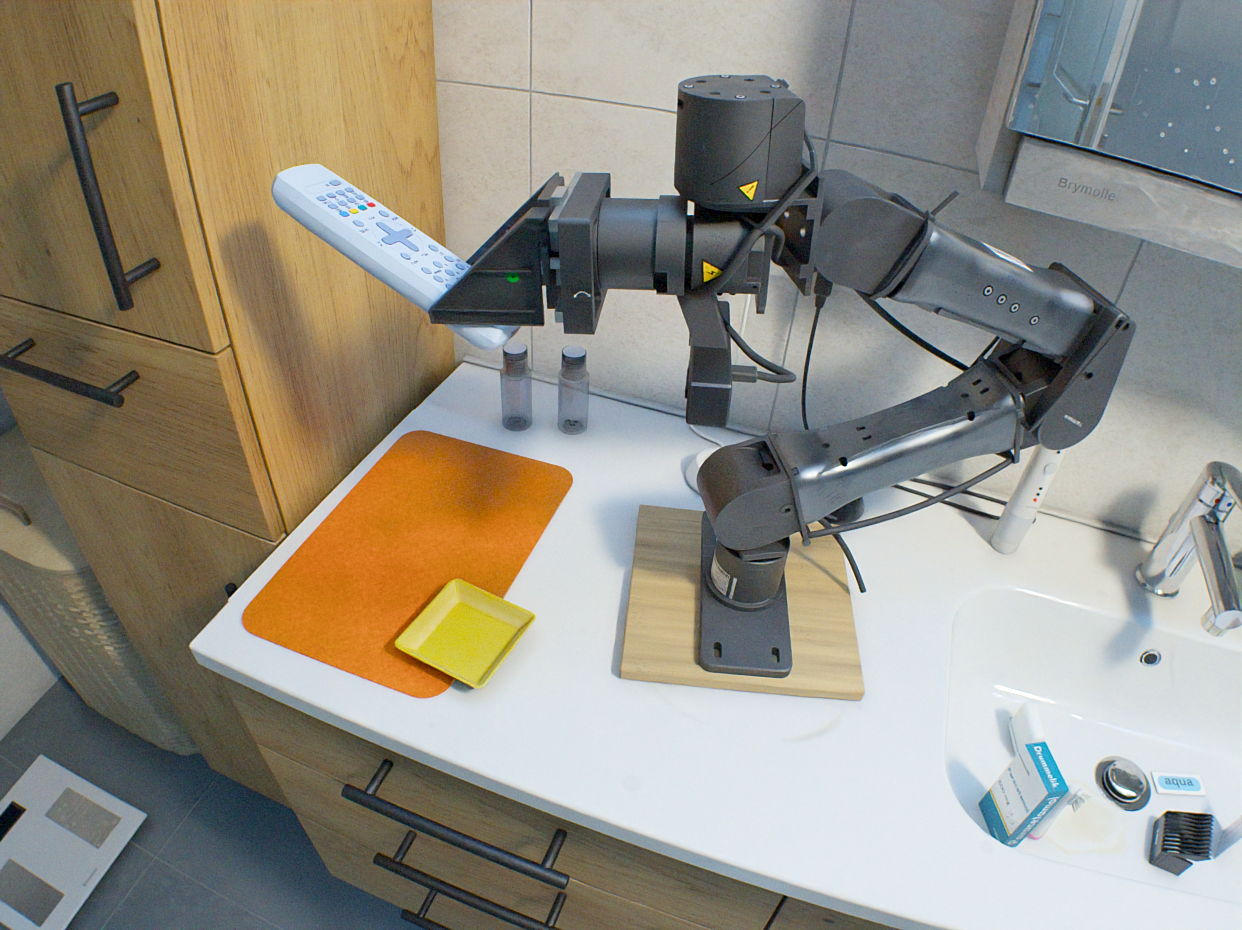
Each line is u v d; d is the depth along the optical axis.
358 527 0.725
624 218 0.443
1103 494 0.786
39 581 1.060
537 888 0.695
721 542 0.597
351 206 0.485
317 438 0.743
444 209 0.850
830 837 0.523
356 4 0.608
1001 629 0.746
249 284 0.596
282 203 0.470
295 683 0.588
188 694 1.080
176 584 0.860
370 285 0.759
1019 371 0.587
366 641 0.624
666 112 0.708
